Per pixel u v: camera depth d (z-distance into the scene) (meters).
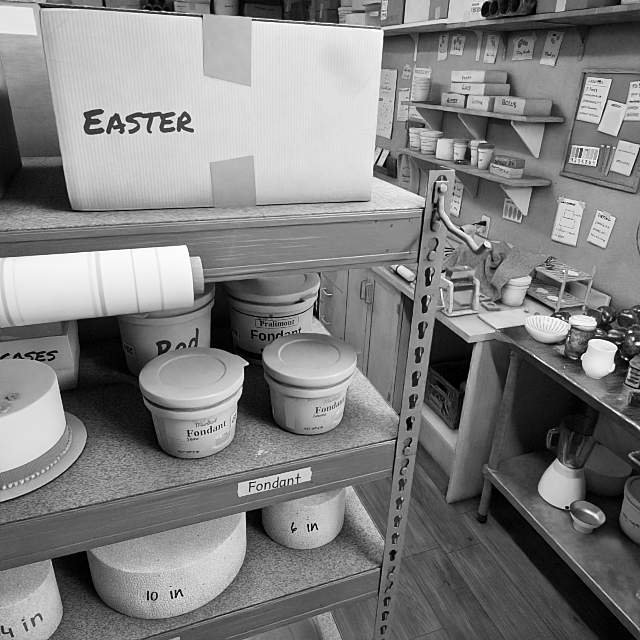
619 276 2.196
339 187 0.631
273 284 0.927
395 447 0.783
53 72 0.494
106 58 0.503
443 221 0.624
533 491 2.105
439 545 2.217
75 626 0.776
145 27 0.502
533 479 2.168
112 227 0.517
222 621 0.803
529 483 2.146
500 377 2.212
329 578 0.865
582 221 2.340
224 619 0.803
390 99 3.791
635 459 1.471
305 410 0.751
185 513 0.694
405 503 0.840
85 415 0.800
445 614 1.934
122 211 0.563
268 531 0.935
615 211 2.178
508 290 2.298
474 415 2.252
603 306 2.054
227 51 0.533
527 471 2.211
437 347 2.799
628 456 1.534
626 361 1.772
